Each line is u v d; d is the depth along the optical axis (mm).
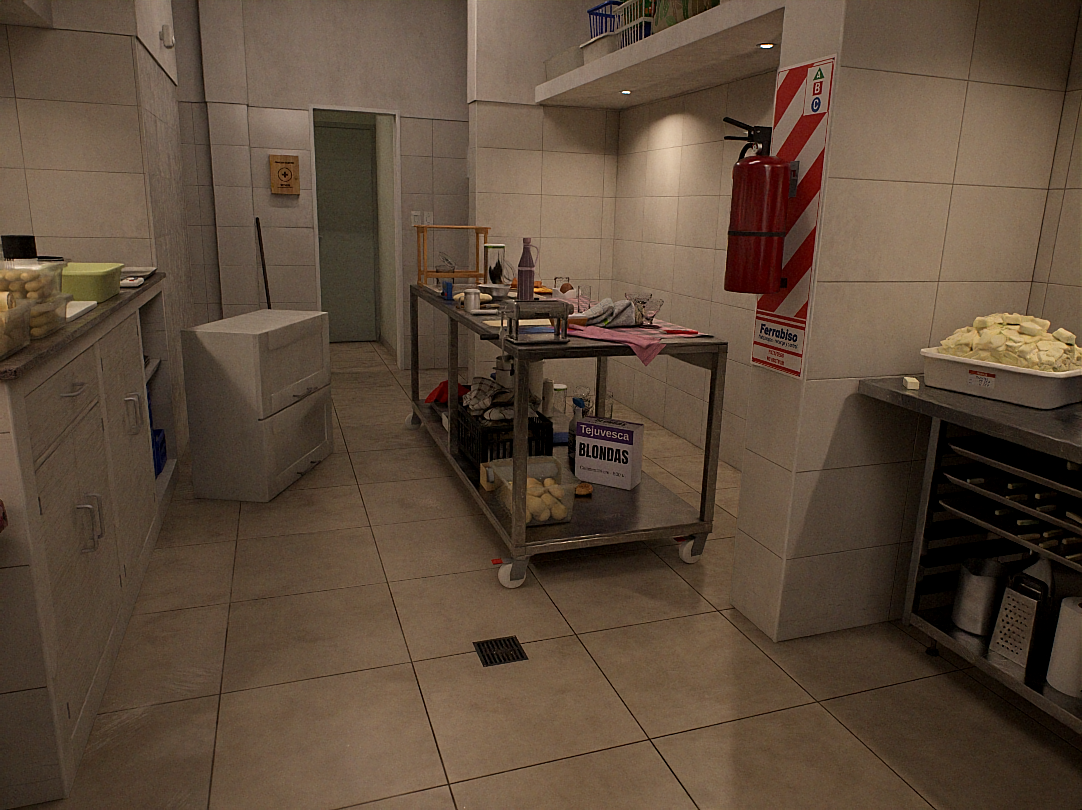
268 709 2019
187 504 3369
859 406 2303
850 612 2492
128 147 3349
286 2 5412
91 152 3308
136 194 3401
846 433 2310
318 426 3937
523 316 2540
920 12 2055
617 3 3960
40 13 2959
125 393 2571
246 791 1735
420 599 2612
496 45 4811
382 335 7453
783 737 1971
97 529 2098
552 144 5088
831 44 2027
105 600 2142
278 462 3503
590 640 2392
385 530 3161
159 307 3510
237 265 5620
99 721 1953
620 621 2509
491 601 2613
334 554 2929
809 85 2113
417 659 2264
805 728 2009
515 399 2534
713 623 2515
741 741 1951
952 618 2223
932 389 2135
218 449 3378
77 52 3209
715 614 2572
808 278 2159
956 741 1976
